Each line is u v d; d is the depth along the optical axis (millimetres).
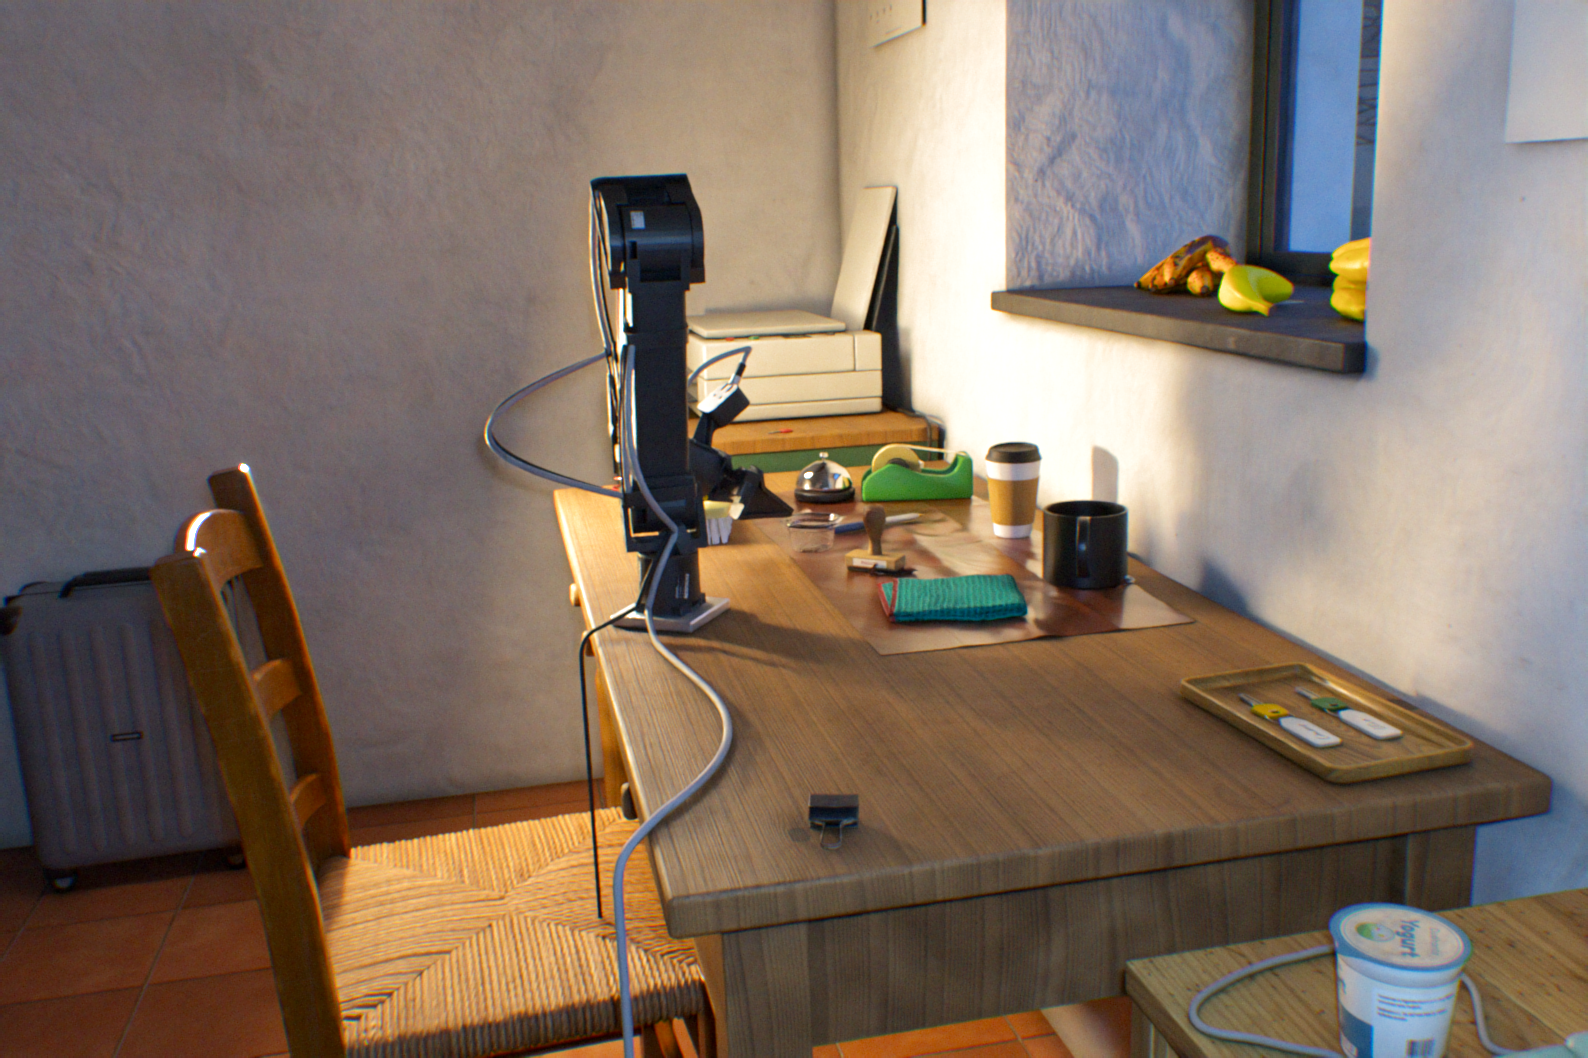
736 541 1693
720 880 840
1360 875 994
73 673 2367
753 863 860
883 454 1883
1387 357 1108
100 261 2473
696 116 2647
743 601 1434
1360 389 1146
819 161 2720
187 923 2346
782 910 836
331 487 2645
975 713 1098
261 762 1101
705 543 1357
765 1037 894
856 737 1058
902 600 1378
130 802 2439
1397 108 1070
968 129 1993
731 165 2681
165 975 2185
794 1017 896
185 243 2498
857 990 923
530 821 1608
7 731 2610
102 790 2423
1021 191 1890
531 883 1448
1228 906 974
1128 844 880
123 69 2416
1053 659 1220
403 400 2641
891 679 1184
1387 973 661
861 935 914
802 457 2171
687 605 1357
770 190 2707
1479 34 977
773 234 2727
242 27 2444
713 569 1565
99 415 2528
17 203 2423
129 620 2375
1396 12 1061
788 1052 901
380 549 2690
